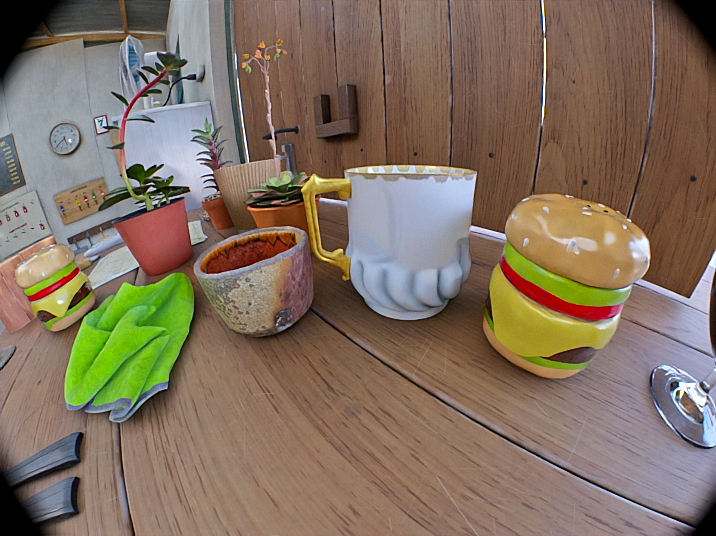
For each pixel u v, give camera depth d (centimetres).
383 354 12.6
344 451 7.9
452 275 12.6
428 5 17.9
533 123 18.6
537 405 8.6
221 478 6.4
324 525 5.3
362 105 33.1
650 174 11.9
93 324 10.6
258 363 12.1
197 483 6.0
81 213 123.3
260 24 39.1
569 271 7.0
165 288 16.0
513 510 5.0
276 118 51.8
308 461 7.5
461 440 7.9
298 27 32.5
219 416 9.0
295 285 12.9
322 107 36.8
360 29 25.6
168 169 59.5
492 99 20.3
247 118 63.7
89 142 108.6
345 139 39.1
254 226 30.5
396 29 22.4
